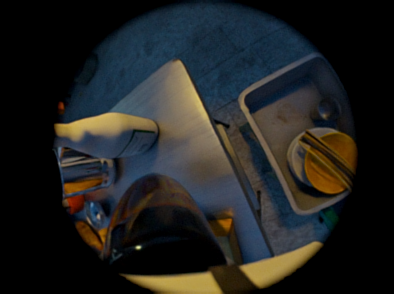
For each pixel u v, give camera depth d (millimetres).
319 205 320
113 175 282
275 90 424
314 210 324
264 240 202
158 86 249
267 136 464
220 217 224
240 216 213
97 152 173
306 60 309
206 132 224
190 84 228
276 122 451
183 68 231
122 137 181
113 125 167
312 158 346
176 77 236
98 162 251
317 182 316
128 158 284
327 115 377
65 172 187
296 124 430
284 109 440
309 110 414
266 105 458
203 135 226
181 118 237
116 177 301
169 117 245
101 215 296
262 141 362
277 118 449
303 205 356
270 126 458
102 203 329
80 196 348
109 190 314
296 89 422
